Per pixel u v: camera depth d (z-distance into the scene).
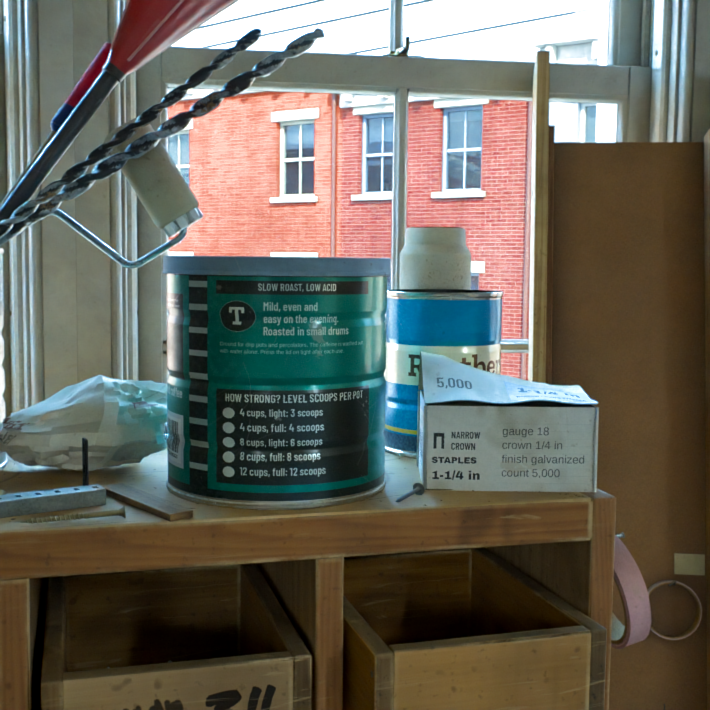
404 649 0.645
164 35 0.784
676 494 1.490
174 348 0.697
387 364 0.871
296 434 0.666
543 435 0.727
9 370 1.497
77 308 1.458
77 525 0.625
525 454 0.729
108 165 0.803
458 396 0.730
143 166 0.827
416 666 0.646
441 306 0.831
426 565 0.863
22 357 1.468
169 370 0.711
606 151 1.566
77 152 1.438
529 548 0.815
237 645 0.855
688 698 1.453
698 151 1.550
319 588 0.666
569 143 1.575
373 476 0.710
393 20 1.622
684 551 1.479
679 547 1.481
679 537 1.482
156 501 0.668
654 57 1.626
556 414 0.726
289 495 0.669
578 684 0.681
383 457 0.732
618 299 1.536
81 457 0.749
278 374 0.660
